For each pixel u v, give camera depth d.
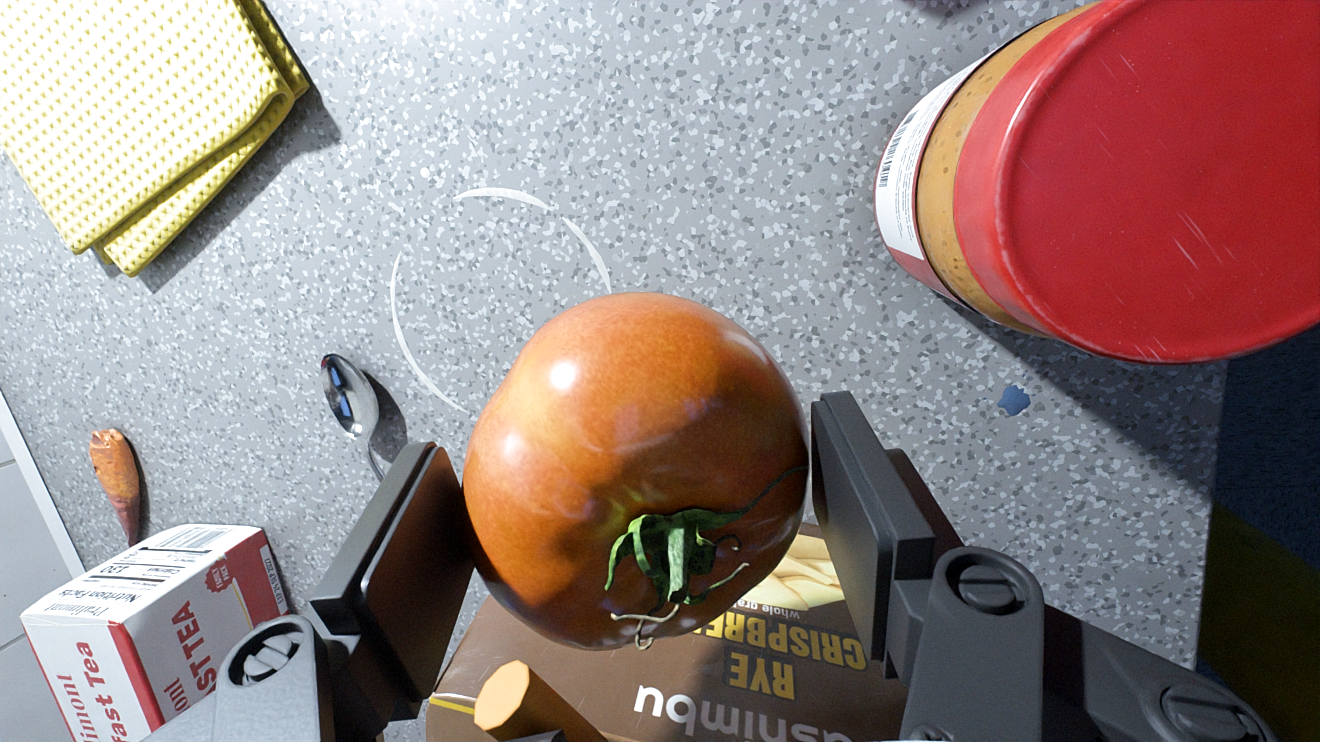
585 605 0.106
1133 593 0.236
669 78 0.216
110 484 0.320
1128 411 0.217
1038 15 0.188
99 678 0.265
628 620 0.109
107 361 0.312
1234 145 0.098
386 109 0.241
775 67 0.208
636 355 0.099
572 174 0.233
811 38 0.203
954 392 0.227
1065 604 0.243
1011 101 0.106
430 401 0.278
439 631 0.105
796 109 0.210
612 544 0.104
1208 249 0.103
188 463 0.321
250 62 0.227
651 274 0.238
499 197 0.242
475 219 0.247
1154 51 0.097
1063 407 0.221
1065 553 0.237
